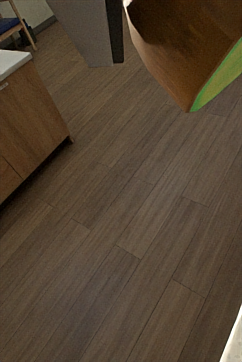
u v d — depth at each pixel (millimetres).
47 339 1174
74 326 1181
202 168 1575
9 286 1390
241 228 1280
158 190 1552
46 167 1939
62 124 1872
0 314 1303
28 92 1568
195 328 1061
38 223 1618
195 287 1161
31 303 1300
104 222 1502
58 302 1270
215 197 1426
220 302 1098
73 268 1366
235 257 1200
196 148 1690
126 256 1336
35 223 1624
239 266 1170
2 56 1543
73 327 1180
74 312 1221
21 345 1185
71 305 1245
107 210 1551
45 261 1434
